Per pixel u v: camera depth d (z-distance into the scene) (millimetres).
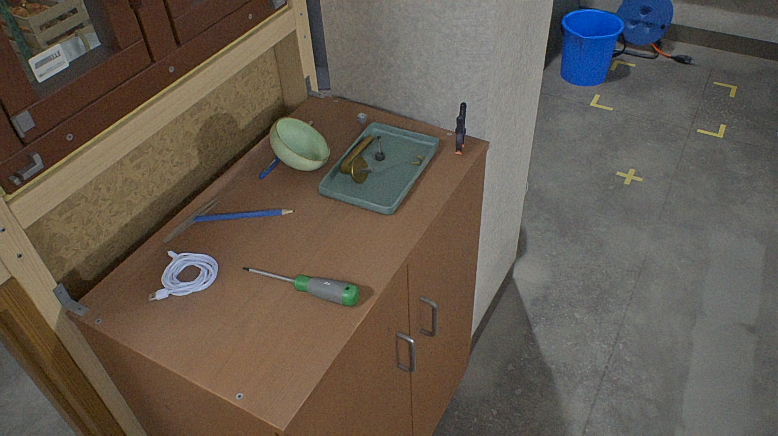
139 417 1165
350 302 919
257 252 1029
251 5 1128
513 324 1953
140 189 1120
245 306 947
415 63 1257
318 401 876
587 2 3291
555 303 2007
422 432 1515
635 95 2851
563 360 1853
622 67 3029
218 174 1299
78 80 863
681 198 2343
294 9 1236
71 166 894
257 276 990
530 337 1916
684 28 3134
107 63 896
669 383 1785
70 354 1004
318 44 3013
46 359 957
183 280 990
